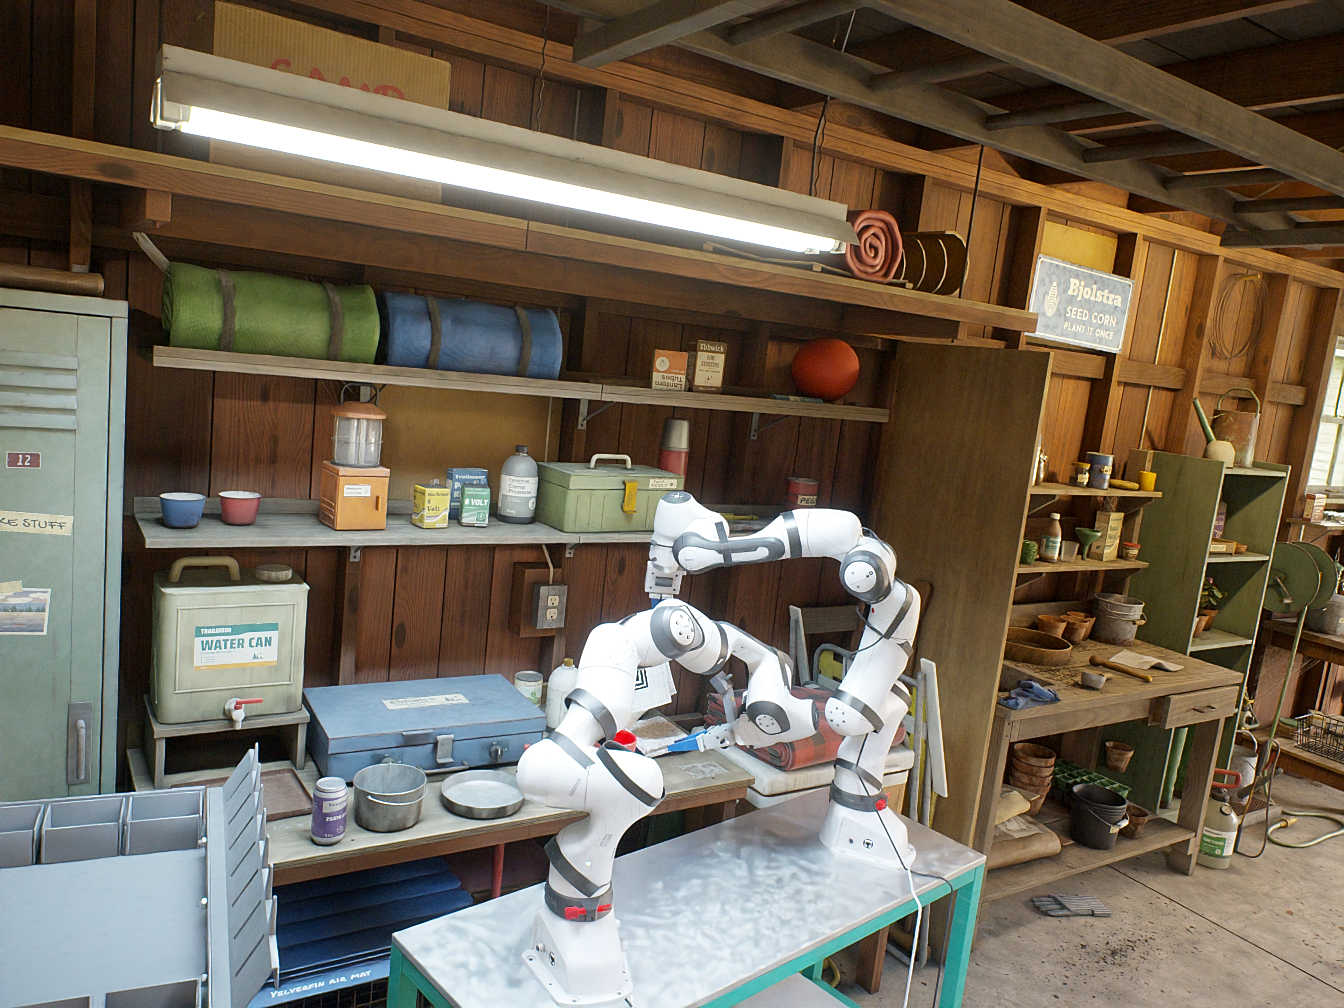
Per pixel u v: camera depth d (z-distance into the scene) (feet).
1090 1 7.068
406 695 8.255
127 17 7.071
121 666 7.833
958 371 10.503
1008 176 11.704
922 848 7.759
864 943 10.024
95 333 5.768
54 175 6.656
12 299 5.531
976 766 10.260
